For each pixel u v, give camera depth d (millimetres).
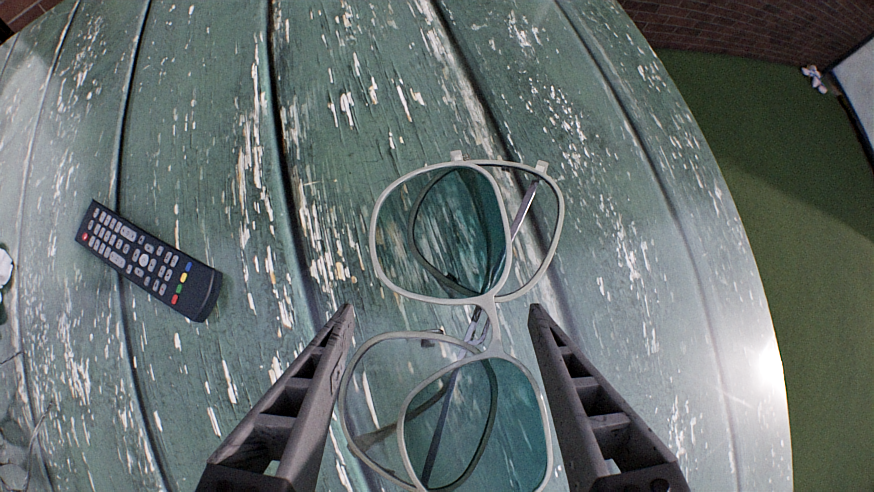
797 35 1441
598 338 338
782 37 1468
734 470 321
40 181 291
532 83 398
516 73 398
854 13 1132
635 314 349
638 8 1205
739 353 356
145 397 268
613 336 341
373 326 316
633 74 429
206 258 308
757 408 344
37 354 247
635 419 80
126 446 251
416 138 362
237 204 324
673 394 335
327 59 373
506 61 401
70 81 327
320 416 91
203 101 344
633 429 79
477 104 380
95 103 326
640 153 396
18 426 218
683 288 364
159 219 309
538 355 122
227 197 324
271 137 344
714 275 374
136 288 290
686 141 415
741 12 1238
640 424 78
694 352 348
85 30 350
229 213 321
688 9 1222
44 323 258
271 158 339
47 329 258
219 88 350
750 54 1663
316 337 114
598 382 95
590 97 405
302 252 322
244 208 324
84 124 317
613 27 450
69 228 288
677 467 65
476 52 399
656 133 408
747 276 382
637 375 335
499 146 371
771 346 366
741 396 344
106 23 357
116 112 327
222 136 337
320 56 373
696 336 353
